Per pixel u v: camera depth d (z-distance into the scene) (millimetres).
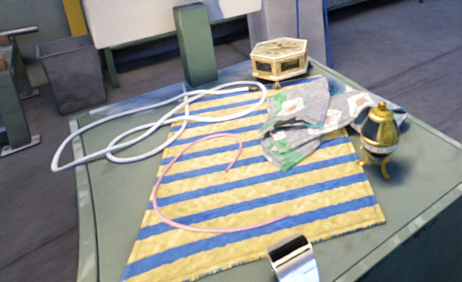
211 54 891
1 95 2187
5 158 2232
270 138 658
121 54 3285
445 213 530
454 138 2131
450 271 568
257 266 460
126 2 792
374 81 2772
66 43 2706
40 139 2341
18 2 2840
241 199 553
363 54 3217
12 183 2043
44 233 1736
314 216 519
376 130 566
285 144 643
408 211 524
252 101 804
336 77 892
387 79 2791
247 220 518
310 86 759
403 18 4021
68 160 2138
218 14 941
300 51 862
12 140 2257
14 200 1938
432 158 621
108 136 722
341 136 678
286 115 704
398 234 491
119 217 544
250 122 733
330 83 783
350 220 510
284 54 855
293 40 941
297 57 862
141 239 503
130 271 467
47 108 2670
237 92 843
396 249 475
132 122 761
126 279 460
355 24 3917
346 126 712
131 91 2821
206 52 883
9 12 2827
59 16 2982
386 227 502
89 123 767
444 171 592
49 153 2214
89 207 567
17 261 1656
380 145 562
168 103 823
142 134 722
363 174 588
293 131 662
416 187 564
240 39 3685
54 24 2974
